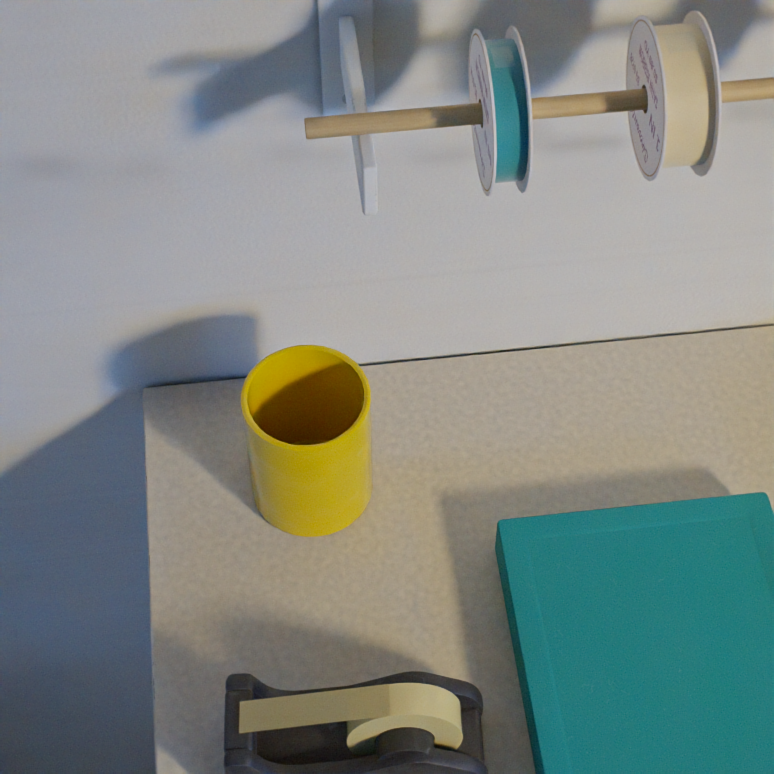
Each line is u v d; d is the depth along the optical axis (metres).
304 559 1.046
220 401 1.121
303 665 1.001
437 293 1.094
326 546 1.052
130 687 1.482
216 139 0.958
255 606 1.026
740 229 1.080
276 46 0.907
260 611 1.024
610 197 1.040
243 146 0.965
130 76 0.912
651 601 0.995
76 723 1.525
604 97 0.835
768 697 0.957
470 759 0.926
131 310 1.069
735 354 1.145
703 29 0.818
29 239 1.005
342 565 1.043
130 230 1.009
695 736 0.942
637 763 0.933
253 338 1.108
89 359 1.104
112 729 1.544
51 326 1.072
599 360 1.142
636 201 1.046
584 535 1.023
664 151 0.814
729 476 1.084
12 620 1.363
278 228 1.025
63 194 0.978
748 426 1.108
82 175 0.967
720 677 0.965
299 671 0.999
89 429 1.166
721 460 1.092
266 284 1.065
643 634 0.982
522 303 1.114
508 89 0.801
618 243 1.076
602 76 0.956
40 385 1.120
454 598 1.029
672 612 0.991
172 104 0.932
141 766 1.615
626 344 1.150
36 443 1.172
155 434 1.104
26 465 1.191
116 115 0.933
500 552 1.024
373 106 0.946
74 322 1.072
